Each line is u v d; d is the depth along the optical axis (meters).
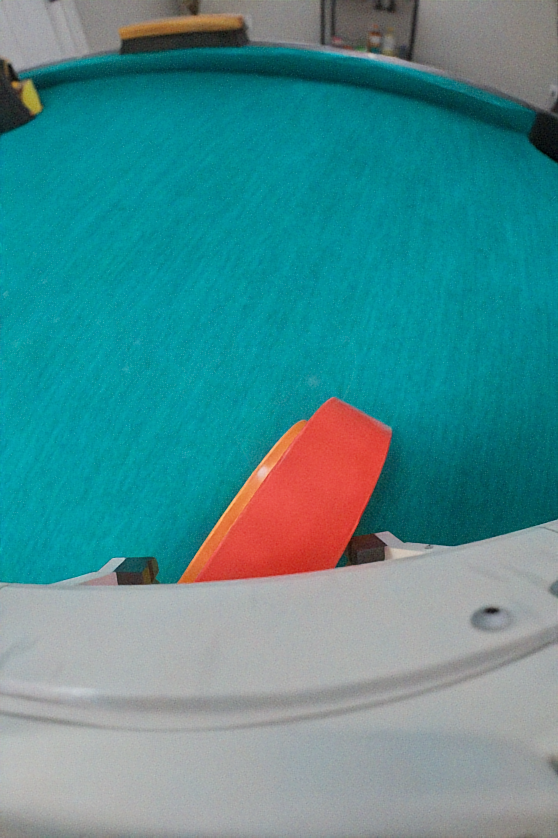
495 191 0.292
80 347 0.261
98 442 0.230
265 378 0.234
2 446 0.238
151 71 0.511
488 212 0.279
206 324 0.255
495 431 0.202
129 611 0.060
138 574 0.107
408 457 0.204
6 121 0.467
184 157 0.350
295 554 0.098
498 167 0.311
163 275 0.279
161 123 0.396
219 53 0.434
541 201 0.285
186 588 0.069
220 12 2.119
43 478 0.225
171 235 0.297
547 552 0.052
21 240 0.327
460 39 1.563
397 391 0.220
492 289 0.243
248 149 0.345
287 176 0.317
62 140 0.419
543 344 0.221
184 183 0.328
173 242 0.293
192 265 0.279
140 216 0.314
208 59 0.454
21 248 0.322
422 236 0.271
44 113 0.490
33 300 0.288
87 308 0.275
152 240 0.297
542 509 0.179
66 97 0.511
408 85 0.376
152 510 0.210
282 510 0.105
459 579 0.053
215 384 0.236
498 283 0.245
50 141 0.425
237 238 0.286
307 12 1.903
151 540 0.203
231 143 0.354
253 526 0.103
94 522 0.211
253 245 0.281
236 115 0.385
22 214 0.348
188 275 0.276
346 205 0.292
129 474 0.220
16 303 0.290
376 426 0.144
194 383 0.238
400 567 0.063
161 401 0.236
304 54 0.398
